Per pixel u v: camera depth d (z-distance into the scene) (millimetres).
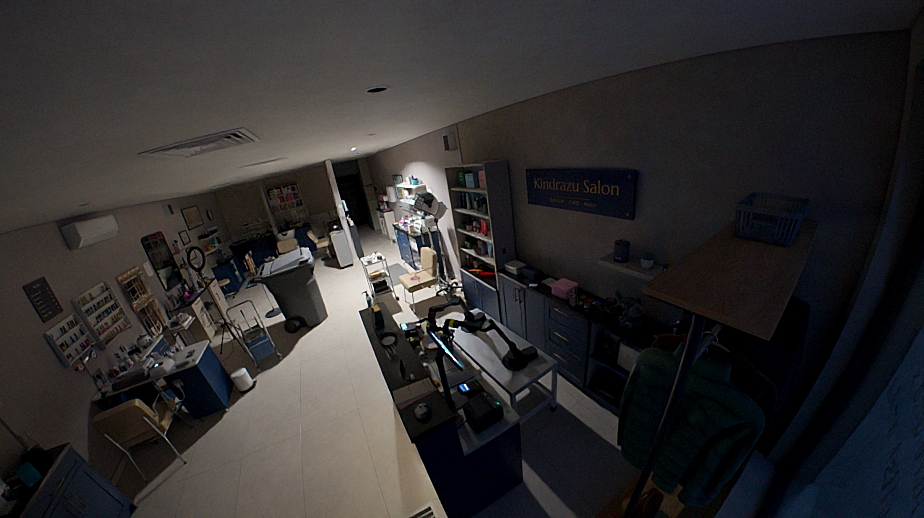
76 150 717
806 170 911
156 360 2475
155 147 1118
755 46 910
